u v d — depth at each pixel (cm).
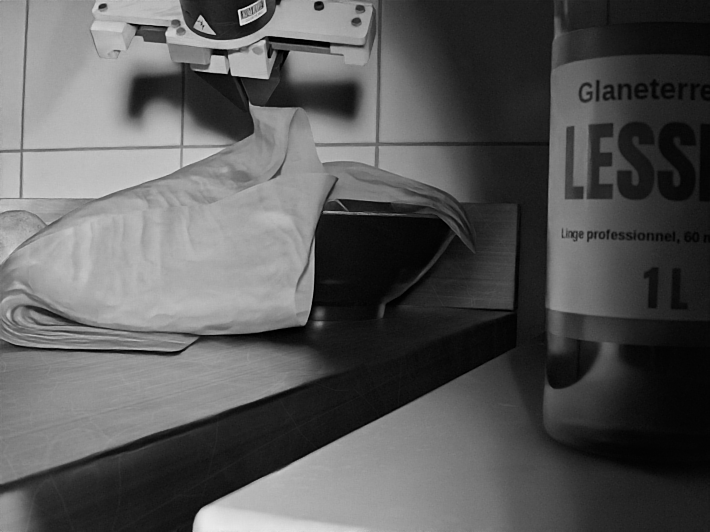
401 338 57.8
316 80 86.2
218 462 33.0
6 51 99.1
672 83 30.0
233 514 25.0
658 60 30.1
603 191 31.2
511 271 79.4
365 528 23.9
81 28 95.4
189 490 31.2
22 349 47.8
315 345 53.3
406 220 62.9
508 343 77.4
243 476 34.8
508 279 79.5
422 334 60.3
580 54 31.9
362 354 50.0
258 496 26.5
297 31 52.8
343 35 52.5
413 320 69.6
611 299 31.1
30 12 97.8
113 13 54.3
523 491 27.6
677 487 28.1
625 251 30.8
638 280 30.6
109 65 94.3
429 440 34.3
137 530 28.4
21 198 97.6
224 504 25.6
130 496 28.0
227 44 52.7
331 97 85.7
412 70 82.9
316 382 41.1
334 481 28.3
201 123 90.6
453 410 40.2
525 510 25.7
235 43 52.7
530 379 49.2
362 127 84.8
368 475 29.1
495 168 80.6
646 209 30.4
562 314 32.9
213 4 50.5
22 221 81.8
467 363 65.1
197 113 90.8
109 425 30.5
